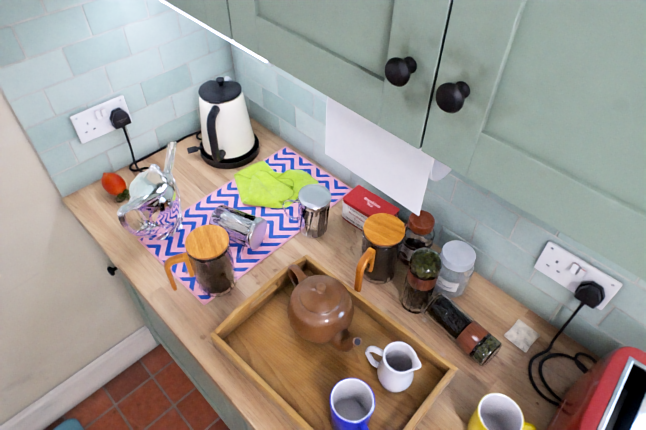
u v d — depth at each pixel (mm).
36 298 1414
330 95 686
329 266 1145
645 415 725
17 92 1062
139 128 1344
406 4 510
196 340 1004
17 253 1287
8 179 1161
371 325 1027
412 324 1040
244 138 1352
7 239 1244
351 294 1046
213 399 1560
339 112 800
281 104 1381
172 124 1421
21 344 1467
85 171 1294
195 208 1266
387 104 610
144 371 1888
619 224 462
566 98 444
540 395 936
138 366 1902
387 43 568
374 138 768
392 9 536
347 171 1313
